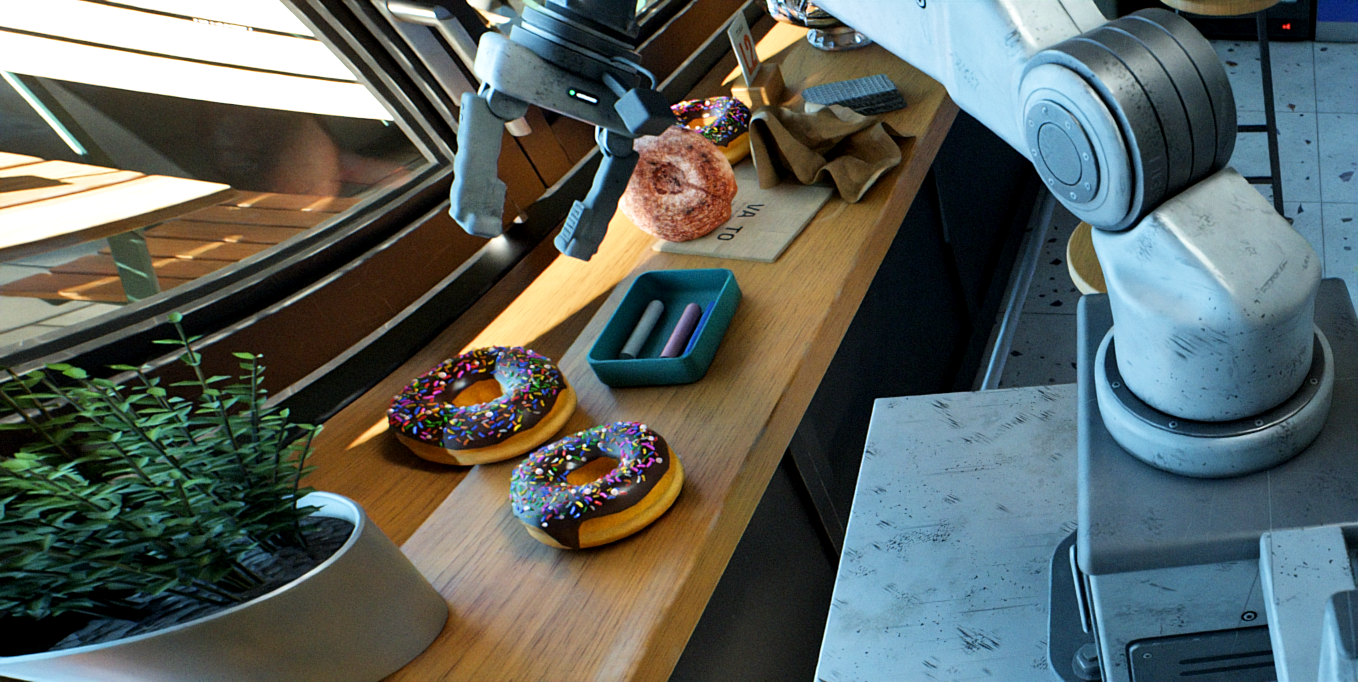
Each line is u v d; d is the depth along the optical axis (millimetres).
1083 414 501
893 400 819
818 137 1043
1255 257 428
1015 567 696
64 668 554
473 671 627
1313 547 439
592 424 787
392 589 612
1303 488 464
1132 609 468
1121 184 408
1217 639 491
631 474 686
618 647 639
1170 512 452
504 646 640
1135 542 439
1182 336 423
